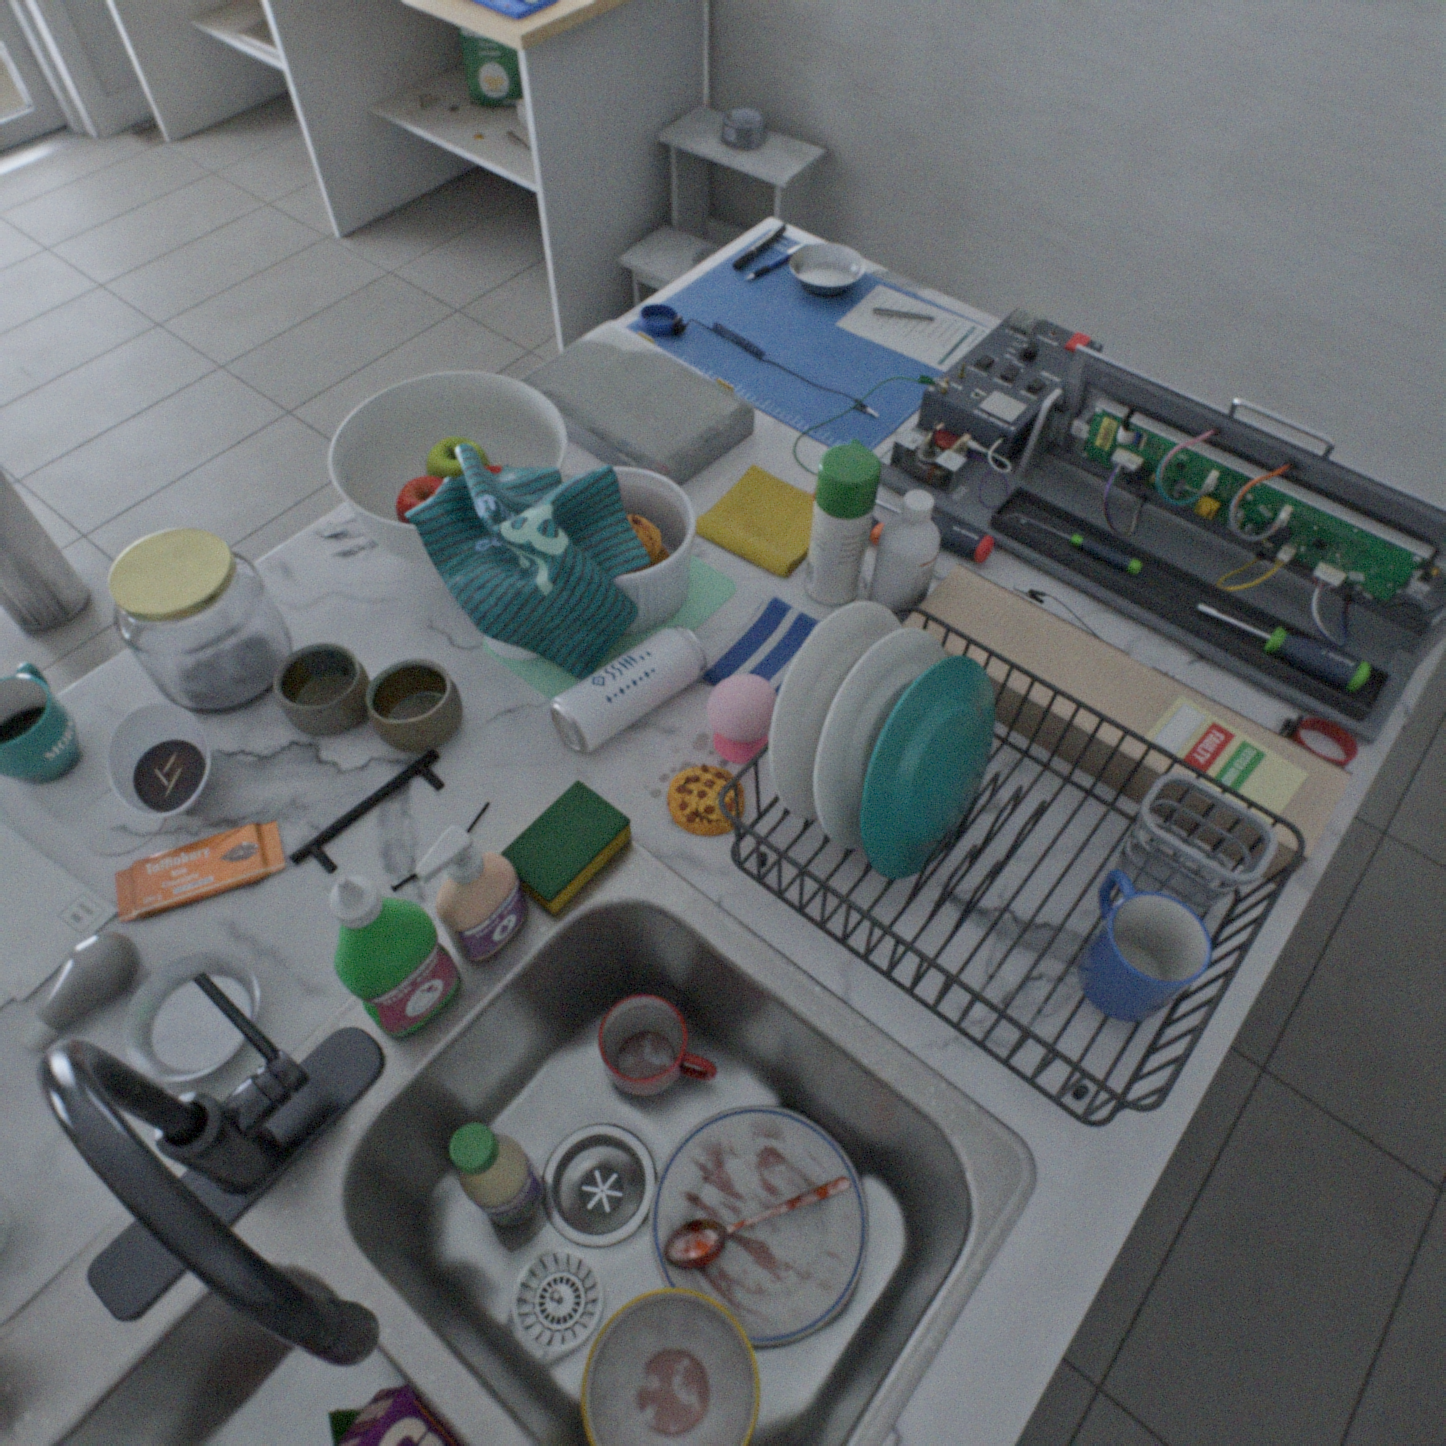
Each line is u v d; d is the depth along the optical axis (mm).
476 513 1080
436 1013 902
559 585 1006
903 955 918
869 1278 962
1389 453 2222
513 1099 1044
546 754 1060
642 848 995
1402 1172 1701
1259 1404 1516
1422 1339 1565
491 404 1251
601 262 2796
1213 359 2339
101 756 1054
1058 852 1000
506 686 1109
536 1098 1052
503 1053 988
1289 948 1923
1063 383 1290
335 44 2922
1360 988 1880
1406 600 1102
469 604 1055
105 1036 890
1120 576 1178
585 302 2832
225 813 1017
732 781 903
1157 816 1024
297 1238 800
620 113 2561
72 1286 780
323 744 1065
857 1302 951
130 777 1007
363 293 3090
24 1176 826
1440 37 1736
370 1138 856
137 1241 791
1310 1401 1518
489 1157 831
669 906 962
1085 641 1075
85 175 3462
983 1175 830
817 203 2764
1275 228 2085
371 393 2823
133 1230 796
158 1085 679
